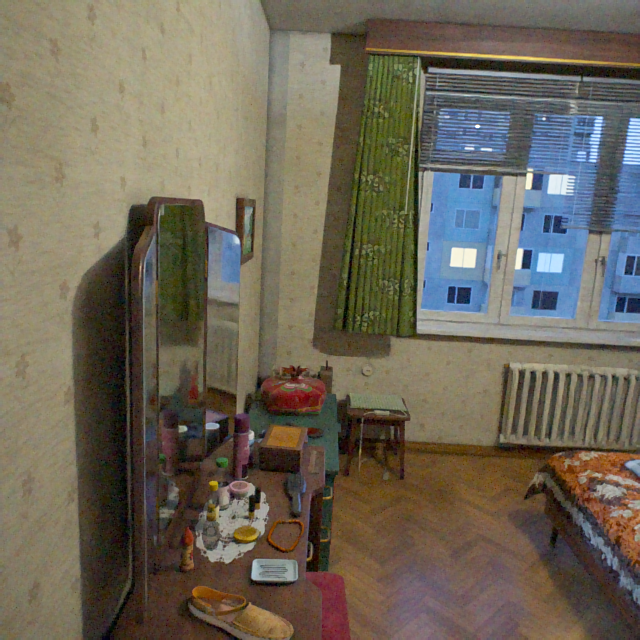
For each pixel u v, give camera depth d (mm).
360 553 2622
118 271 1108
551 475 2700
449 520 2951
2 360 723
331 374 3430
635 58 2998
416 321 3336
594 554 2240
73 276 912
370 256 3273
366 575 2466
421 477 3414
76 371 944
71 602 979
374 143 3149
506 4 2668
